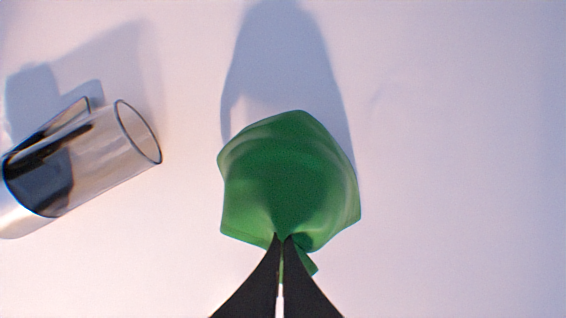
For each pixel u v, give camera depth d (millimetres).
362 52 315
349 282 299
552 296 297
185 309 297
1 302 298
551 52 314
